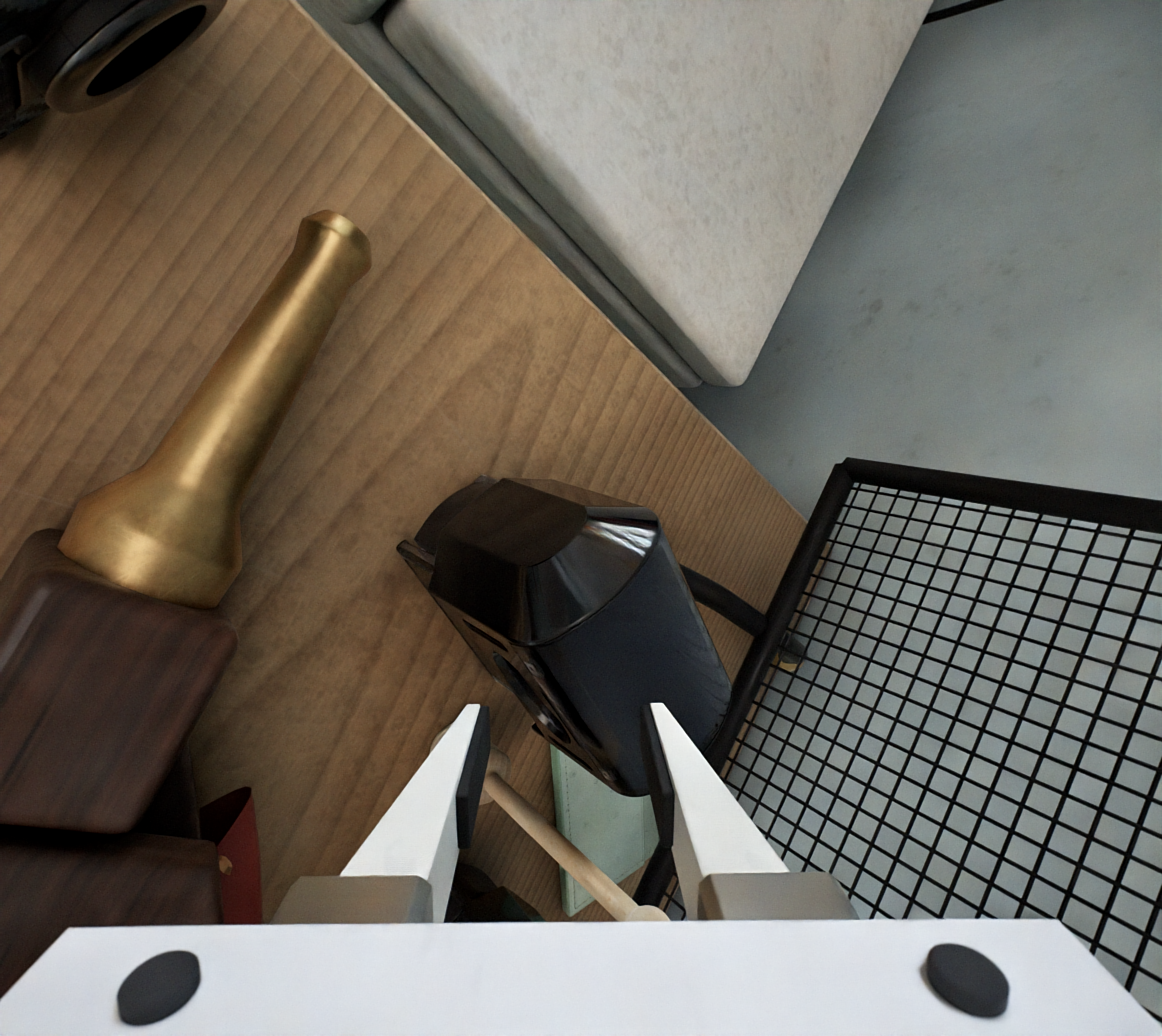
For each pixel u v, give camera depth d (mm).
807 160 387
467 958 59
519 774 268
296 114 168
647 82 305
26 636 120
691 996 55
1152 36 396
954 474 268
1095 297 352
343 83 174
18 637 120
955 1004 54
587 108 288
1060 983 57
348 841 225
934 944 61
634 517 164
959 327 398
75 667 126
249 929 63
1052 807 276
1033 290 377
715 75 329
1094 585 299
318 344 158
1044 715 291
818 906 76
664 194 326
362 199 183
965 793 298
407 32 248
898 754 322
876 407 412
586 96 287
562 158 286
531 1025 53
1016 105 440
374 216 186
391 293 194
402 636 221
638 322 381
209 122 158
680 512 294
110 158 148
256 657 192
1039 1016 54
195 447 143
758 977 57
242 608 187
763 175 366
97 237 149
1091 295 354
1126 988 182
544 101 275
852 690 350
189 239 160
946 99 483
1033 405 350
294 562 193
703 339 368
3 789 123
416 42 250
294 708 203
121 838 144
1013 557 325
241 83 160
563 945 61
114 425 159
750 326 387
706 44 321
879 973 58
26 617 120
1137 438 312
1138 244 350
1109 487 311
